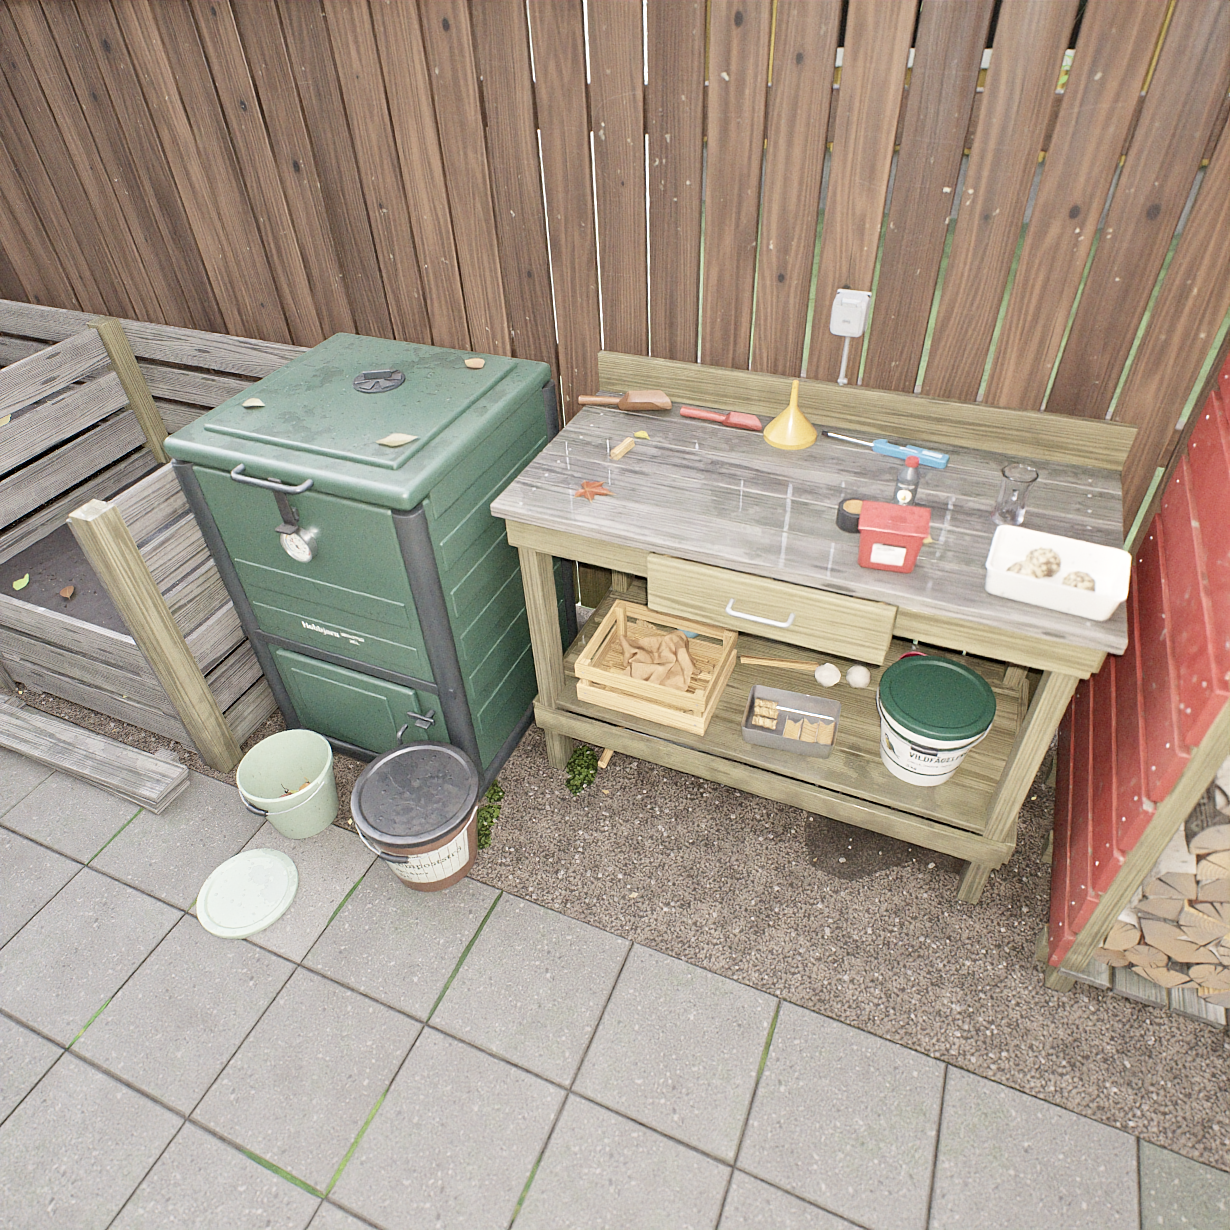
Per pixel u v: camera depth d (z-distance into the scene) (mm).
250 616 2145
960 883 1981
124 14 2122
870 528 1483
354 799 1953
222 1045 1808
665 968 1893
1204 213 1497
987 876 1898
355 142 2083
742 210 1812
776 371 2010
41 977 1941
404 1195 1583
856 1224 1523
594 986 1871
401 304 2332
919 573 1534
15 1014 1878
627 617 2395
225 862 2145
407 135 2017
